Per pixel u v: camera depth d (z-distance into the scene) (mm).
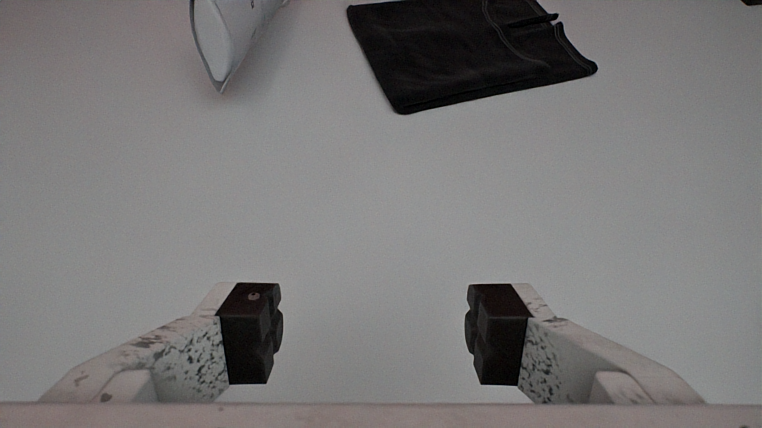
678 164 424
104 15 494
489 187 393
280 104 434
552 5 565
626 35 539
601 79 488
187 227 351
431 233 363
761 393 308
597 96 472
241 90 441
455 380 299
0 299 309
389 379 296
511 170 406
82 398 55
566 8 563
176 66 455
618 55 515
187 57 464
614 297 341
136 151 390
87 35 473
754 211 398
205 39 353
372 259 346
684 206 396
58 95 421
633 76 495
